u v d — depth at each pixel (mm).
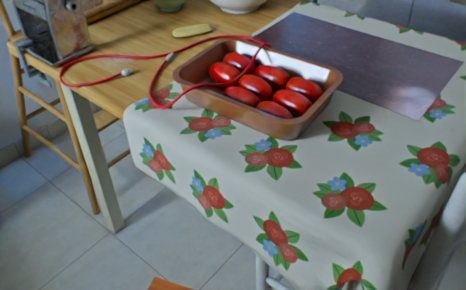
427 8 2476
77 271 1494
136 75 1003
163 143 835
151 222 1648
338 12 1214
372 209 666
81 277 1475
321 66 886
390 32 1114
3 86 1797
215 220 835
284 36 1121
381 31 1122
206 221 1641
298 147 785
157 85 966
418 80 938
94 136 1356
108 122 1556
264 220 730
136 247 1562
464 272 1435
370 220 647
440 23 2324
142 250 1551
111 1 1299
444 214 670
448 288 1393
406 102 878
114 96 938
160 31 1176
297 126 765
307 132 817
